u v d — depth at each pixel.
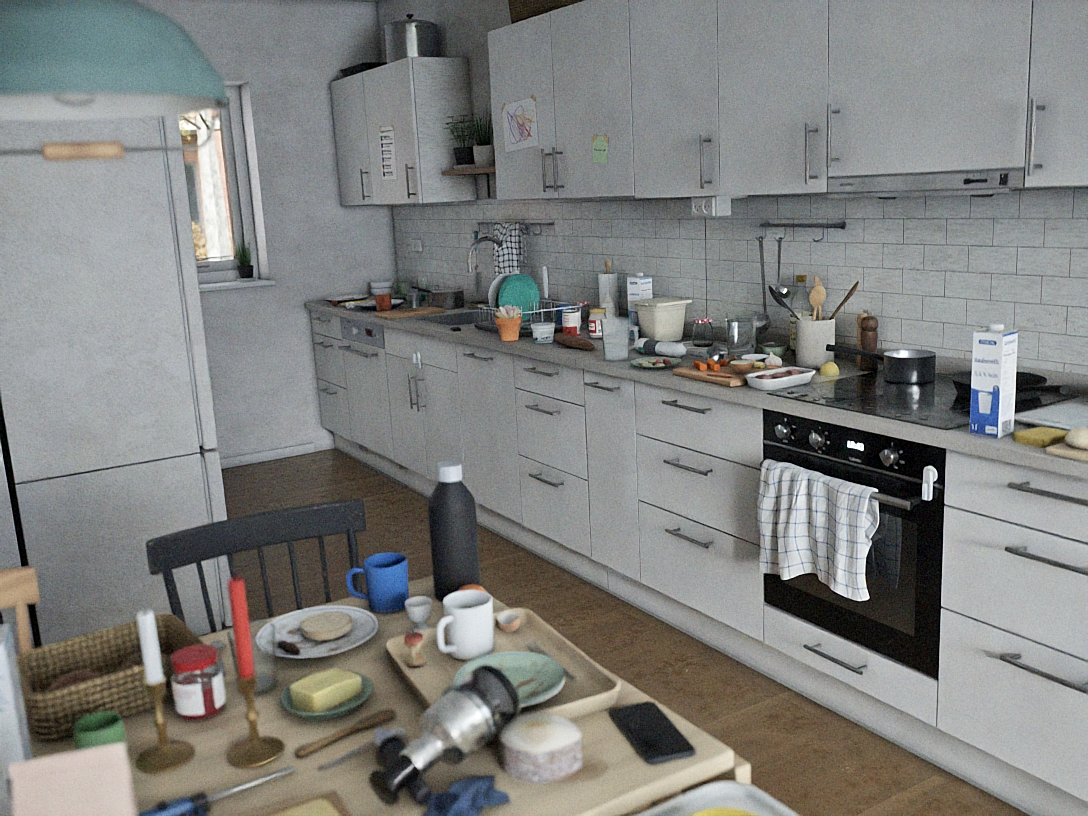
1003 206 2.772
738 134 3.136
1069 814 2.314
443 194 5.194
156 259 3.293
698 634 3.399
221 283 5.880
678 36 3.301
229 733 1.500
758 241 3.589
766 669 3.132
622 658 3.299
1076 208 2.601
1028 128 2.337
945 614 2.437
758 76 3.028
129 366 3.300
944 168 2.540
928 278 3.012
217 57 5.570
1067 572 2.150
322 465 5.876
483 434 4.365
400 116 5.167
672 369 3.308
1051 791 2.344
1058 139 2.281
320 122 5.919
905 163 2.635
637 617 3.604
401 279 6.258
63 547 3.278
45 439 3.202
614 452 3.534
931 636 2.483
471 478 4.531
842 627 2.733
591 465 3.673
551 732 1.335
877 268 3.165
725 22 3.110
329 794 1.308
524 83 4.128
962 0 2.429
